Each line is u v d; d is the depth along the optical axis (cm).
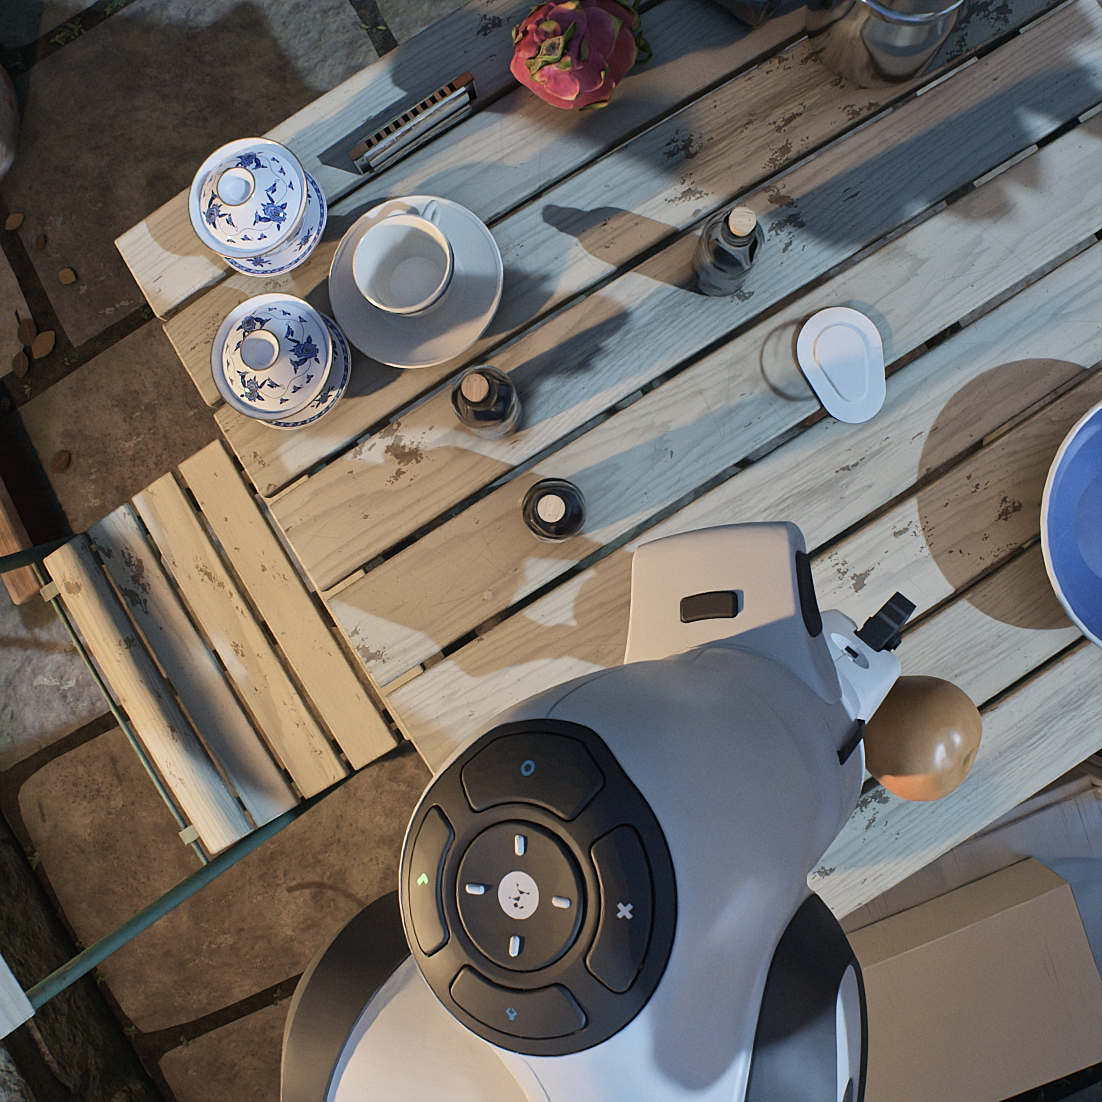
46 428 135.6
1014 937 104.6
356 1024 25.0
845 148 58.6
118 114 134.3
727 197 59.1
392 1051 24.1
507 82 59.7
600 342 59.6
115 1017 137.4
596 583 59.9
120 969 136.5
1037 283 58.1
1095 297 57.9
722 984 18.7
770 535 31.4
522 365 59.9
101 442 135.1
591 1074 17.9
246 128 133.3
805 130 58.7
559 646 60.1
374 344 59.1
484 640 60.3
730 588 31.4
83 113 134.5
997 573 58.7
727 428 59.3
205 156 133.7
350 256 59.1
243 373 54.4
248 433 60.9
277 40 132.8
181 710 88.9
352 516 60.6
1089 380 58.0
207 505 87.8
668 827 17.6
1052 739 58.5
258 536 87.5
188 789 88.3
